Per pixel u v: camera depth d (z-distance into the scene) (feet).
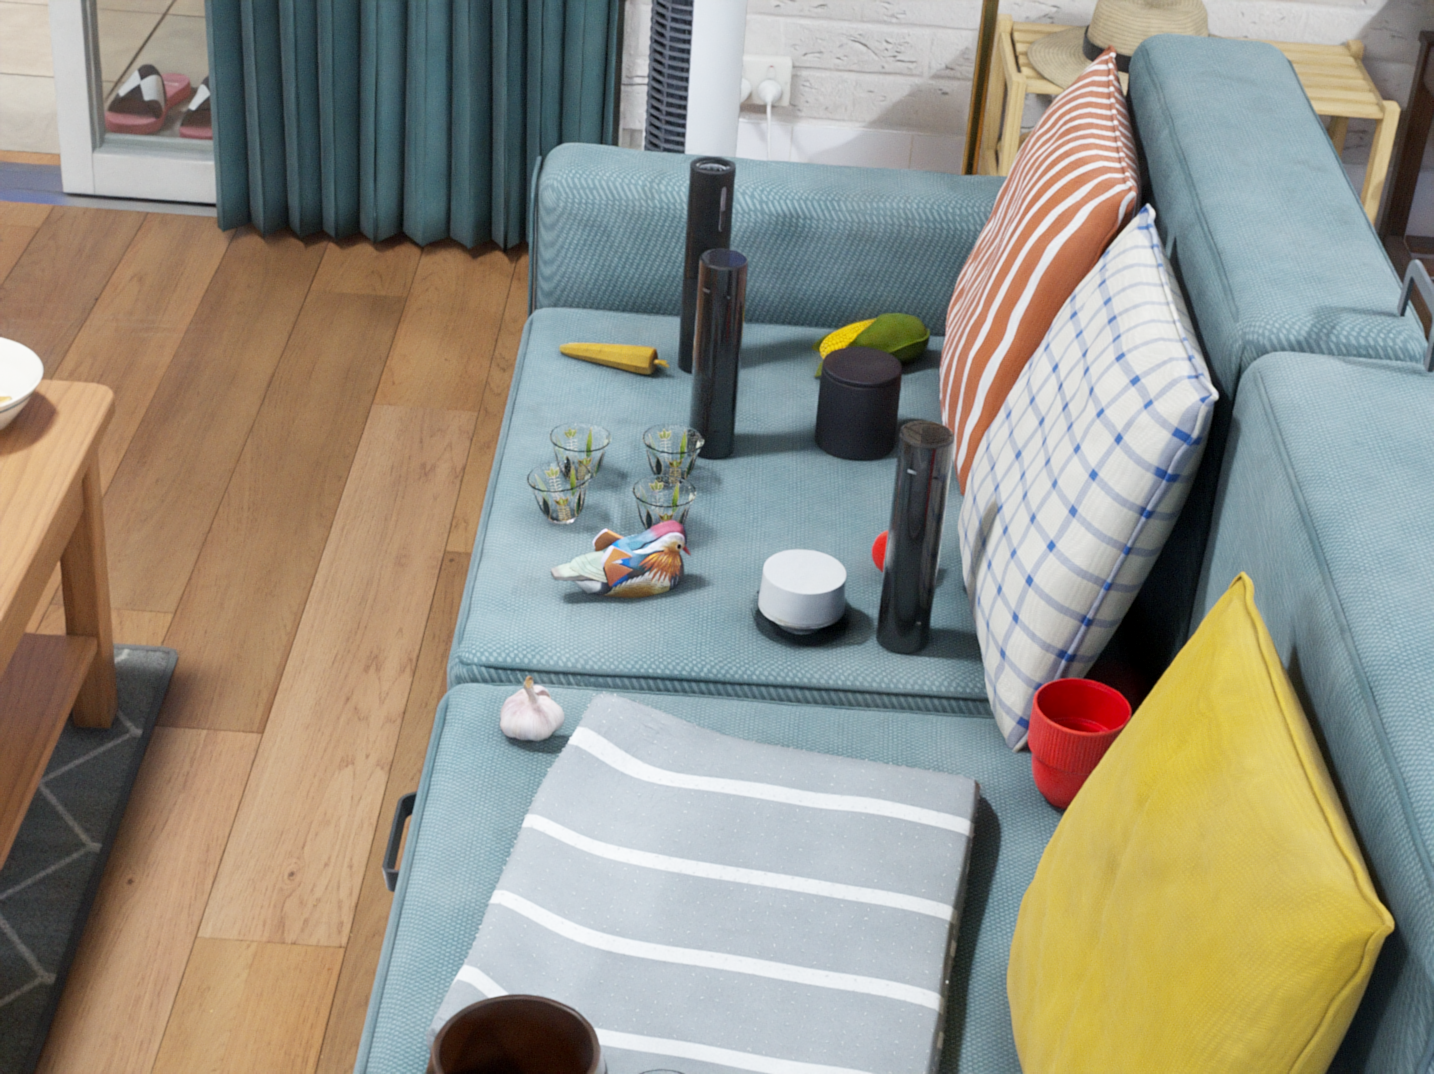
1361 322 6.950
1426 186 13.300
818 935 6.324
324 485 11.185
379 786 9.273
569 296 9.770
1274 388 6.588
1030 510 7.208
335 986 8.299
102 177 13.658
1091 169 8.152
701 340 8.473
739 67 11.027
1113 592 7.020
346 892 8.726
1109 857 5.575
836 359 8.724
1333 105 12.072
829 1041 5.977
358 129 13.082
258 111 12.862
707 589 7.944
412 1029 6.081
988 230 9.055
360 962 8.413
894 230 9.583
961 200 9.599
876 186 9.654
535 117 12.964
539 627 7.693
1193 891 5.172
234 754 9.383
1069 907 5.744
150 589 10.340
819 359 9.433
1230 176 7.826
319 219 13.323
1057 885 5.818
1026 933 5.946
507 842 6.740
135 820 8.995
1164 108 8.430
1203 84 8.560
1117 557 6.953
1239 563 6.575
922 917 6.415
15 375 8.661
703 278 8.359
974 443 8.505
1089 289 7.576
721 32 10.824
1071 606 7.051
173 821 9.005
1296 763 5.241
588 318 9.608
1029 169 8.562
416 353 12.386
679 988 6.114
